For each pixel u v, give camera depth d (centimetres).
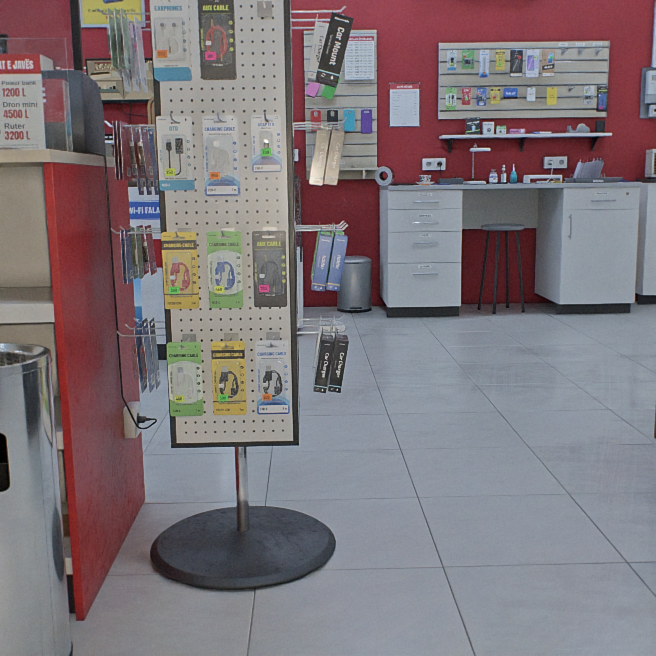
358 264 591.4
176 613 181.9
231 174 174.3
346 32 179.3
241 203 184.5
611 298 568.7
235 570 195.6
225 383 181.3
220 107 180.9
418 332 515.8
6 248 198.7
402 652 165.6
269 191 184.2
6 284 200.2
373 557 207.7
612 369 408.1
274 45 178.9
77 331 178.1
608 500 242.1
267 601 186.5
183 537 213.9
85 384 183.7
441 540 216.8
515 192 614.1
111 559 204.6
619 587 190.6
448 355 446.6
